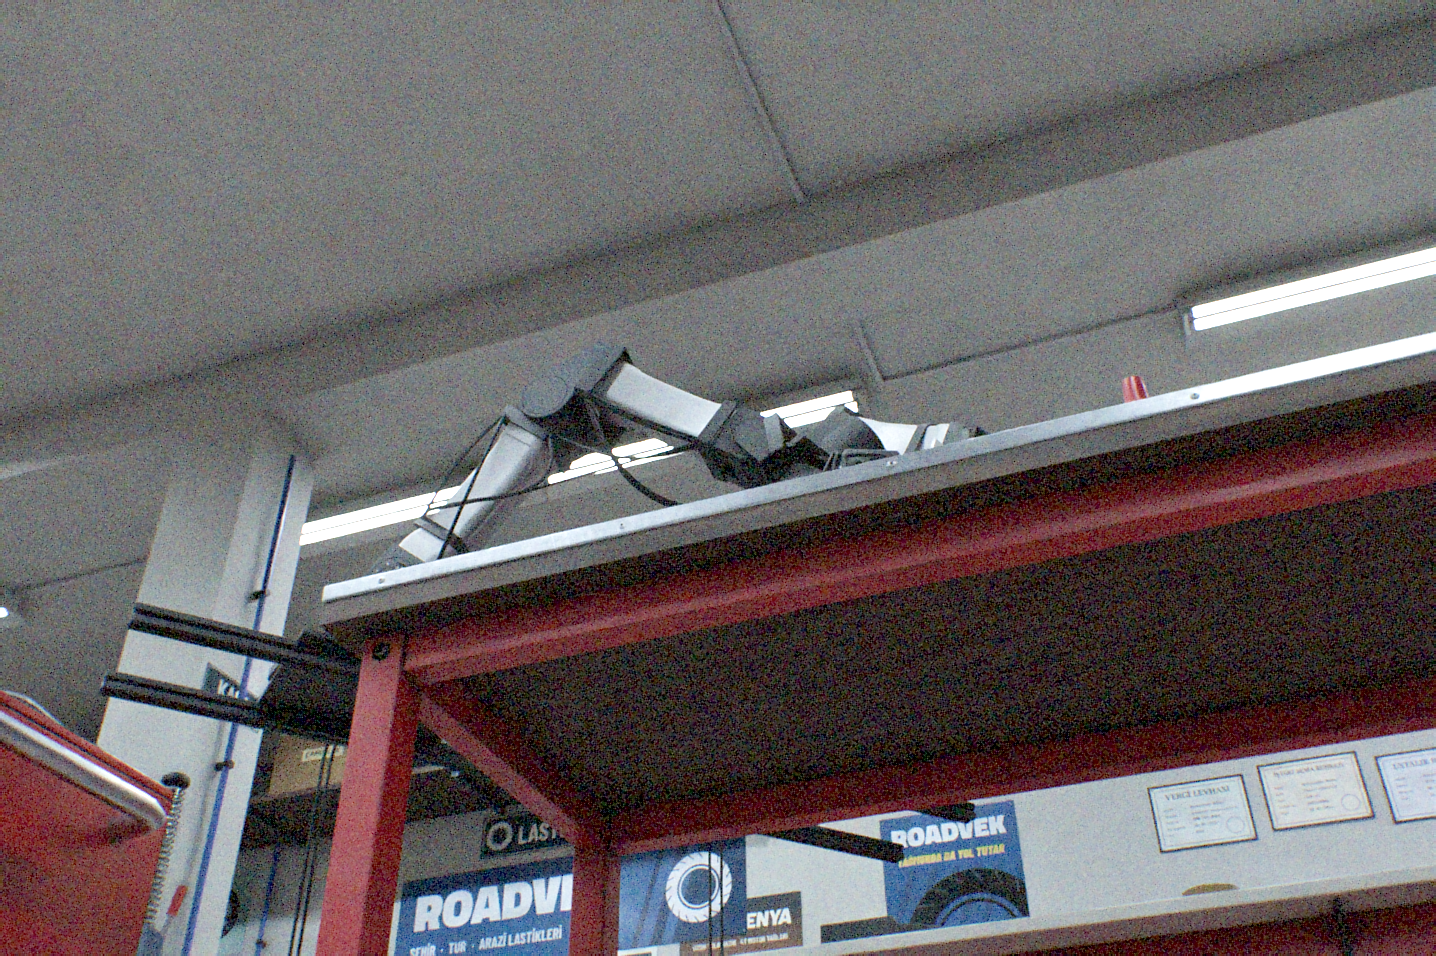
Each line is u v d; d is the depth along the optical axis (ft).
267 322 14.578
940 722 4.421
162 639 12.981
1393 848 14.605
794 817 4.691
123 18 11.590
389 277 14.064
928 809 5.311
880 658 4.080
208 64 11.968
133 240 13.617
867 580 3.487
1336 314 14.656
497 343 13.659
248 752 12.960
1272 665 4.141
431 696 3.986
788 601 3.564
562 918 17.597
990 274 12.962
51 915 4.402
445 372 13.999
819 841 5.556
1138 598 3.824
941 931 8.374
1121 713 4.383
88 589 18.764
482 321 13.913
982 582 3.748
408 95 12.253
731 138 12.678
